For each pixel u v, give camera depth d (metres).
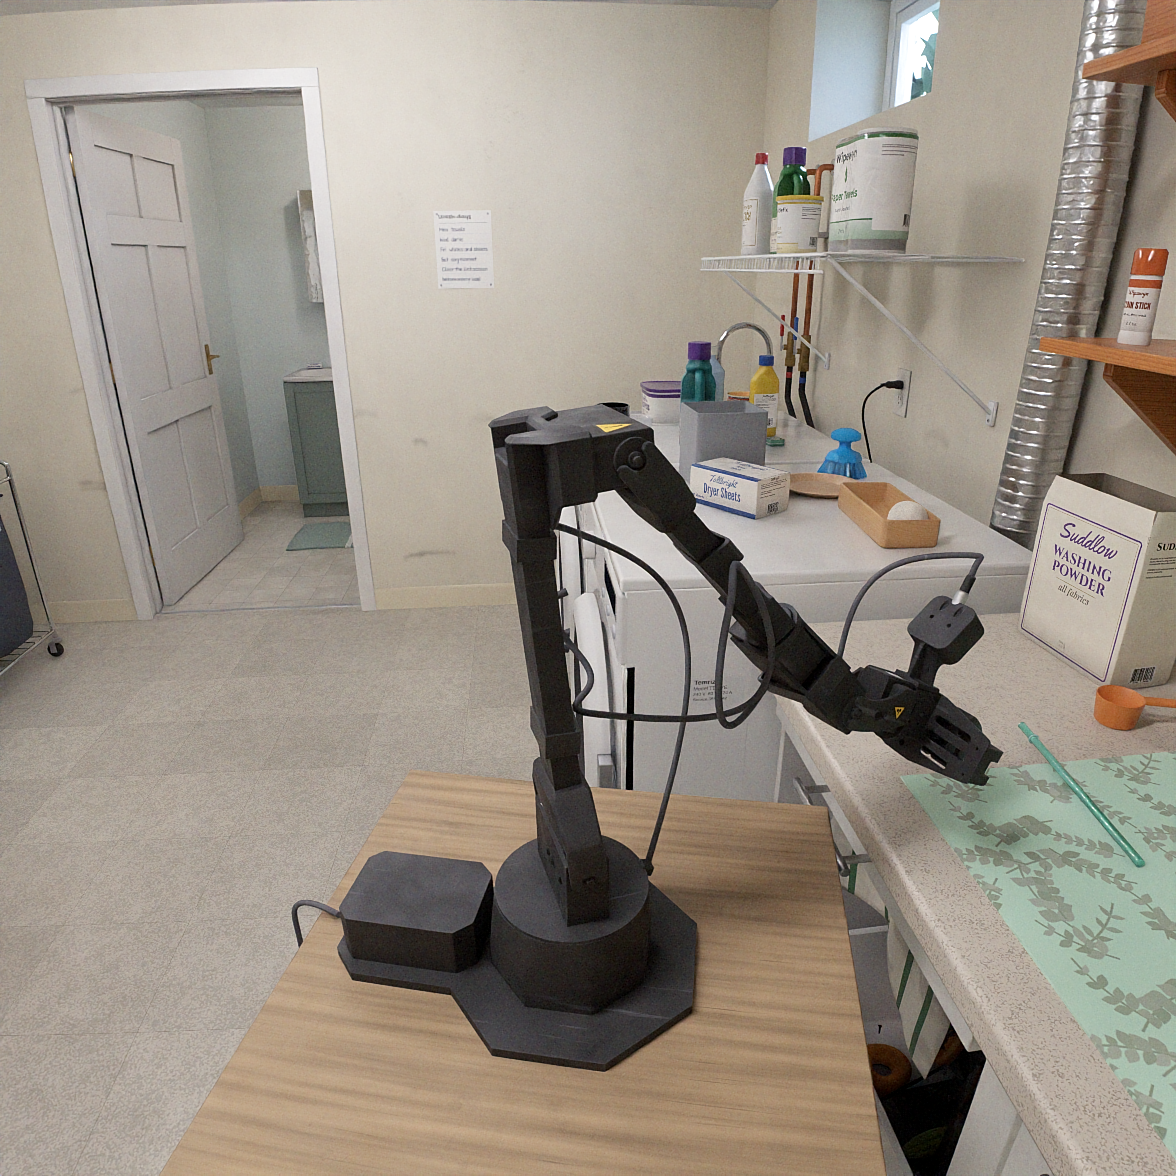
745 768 1.322
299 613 3.422
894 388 1.974
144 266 3.285
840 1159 0.489
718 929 0.676
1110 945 0.592
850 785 0.798
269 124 4.276
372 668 2.951
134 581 3.288
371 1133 0.507
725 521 1.425
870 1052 1.306
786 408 2.809
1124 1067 0.495
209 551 3.890
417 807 0.833
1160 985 0.554
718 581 0.535
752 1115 0.519
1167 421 0.988
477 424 3.199
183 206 3.619
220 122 4.244
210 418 3.958
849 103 2.417
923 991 0.896
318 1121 0.514
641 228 2.972
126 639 3.181
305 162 4.371
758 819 0.813
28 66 2.546
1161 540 0.887
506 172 2.851
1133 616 0.923
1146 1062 0.497
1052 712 0.921
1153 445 1.139
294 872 1.944
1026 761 0.830
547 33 2.687
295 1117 0.516
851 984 0.619
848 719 0.616
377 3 2.598
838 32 2.334
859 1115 0.517
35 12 2.479
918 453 1.868
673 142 2.866
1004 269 1.483
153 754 2.416
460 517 3.342
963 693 0.966
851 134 2.129
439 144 2.792
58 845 2.015
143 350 3.282
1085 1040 0.518
